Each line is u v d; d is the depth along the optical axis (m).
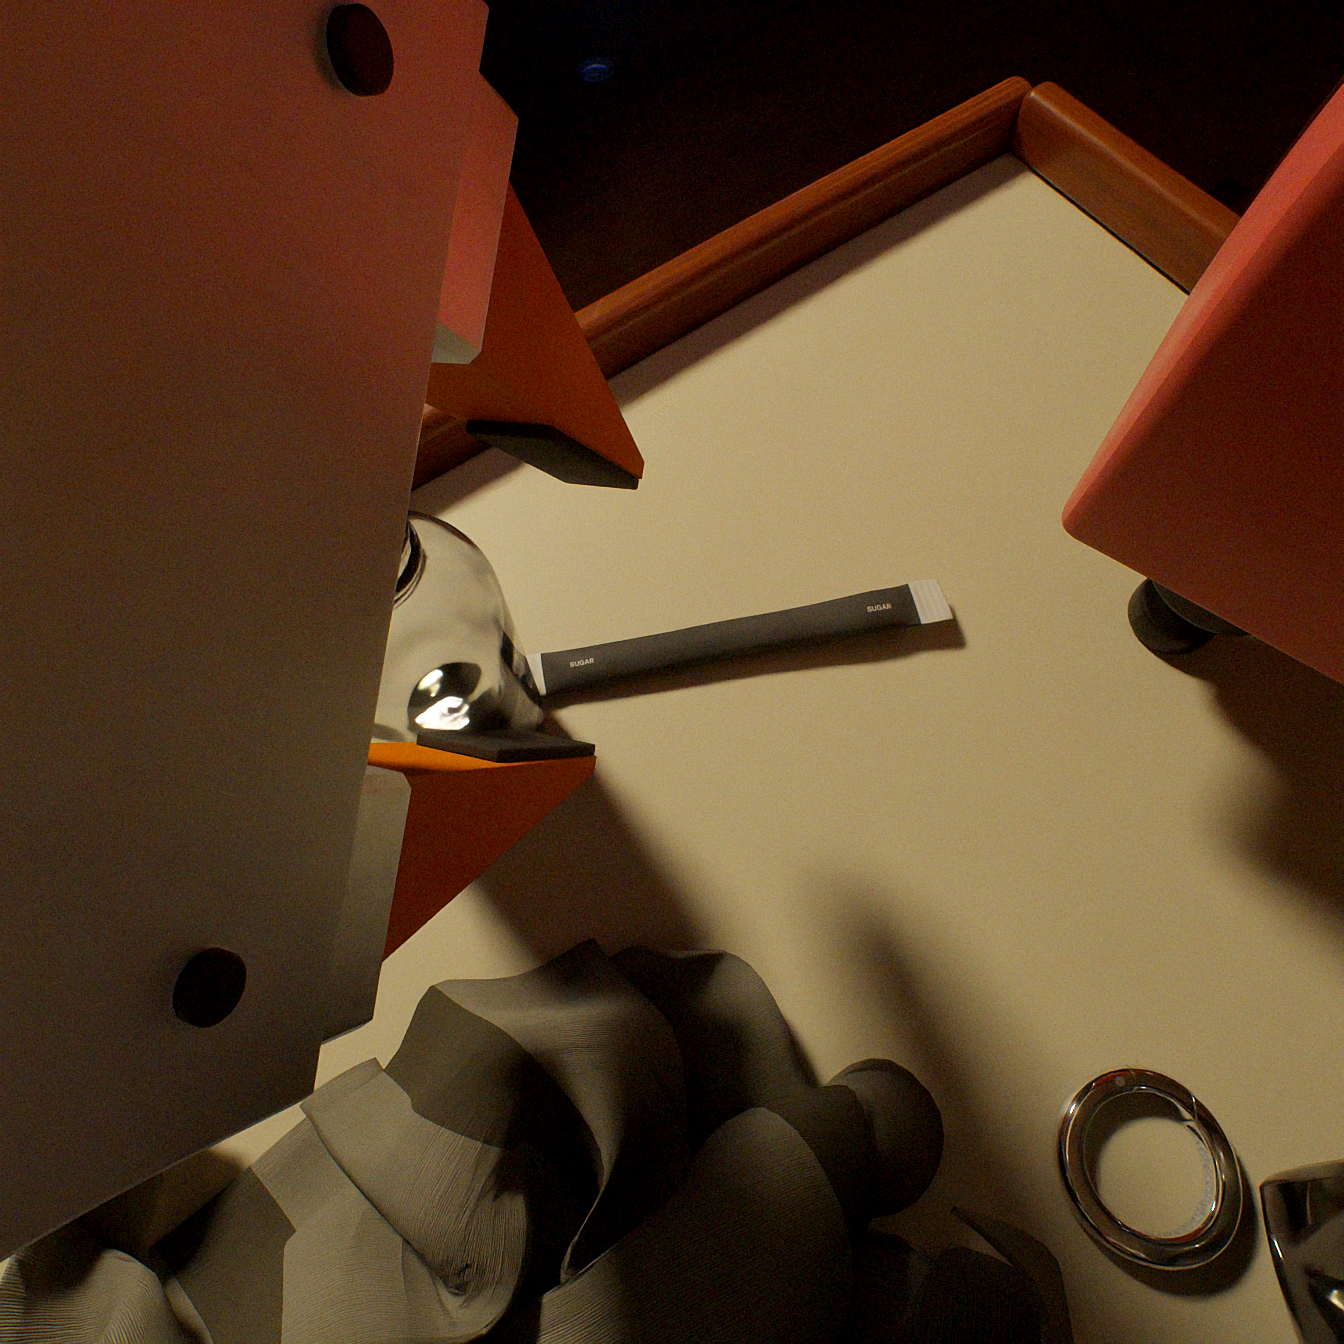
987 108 0.291
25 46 0.054
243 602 0.073
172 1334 0.164
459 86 0.087
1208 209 0.266
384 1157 0.163
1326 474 0.138
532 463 0.157
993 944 0.208
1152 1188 0.188
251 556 0.073
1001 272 0.287
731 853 0.216
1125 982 0.204
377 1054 0.201
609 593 0.244
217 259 0.066
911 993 0.204
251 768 0.077
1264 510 0.149
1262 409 0.136
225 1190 0.189
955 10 1.691
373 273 0.081
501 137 0.105
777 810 0.220
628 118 1.587
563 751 0.155
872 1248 0.167
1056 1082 0.196
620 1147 0.166
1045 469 0.258
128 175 0.059
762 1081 0.184
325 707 0.083
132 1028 0.070
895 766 0.224
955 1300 0.156
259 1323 0.153
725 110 1.591
